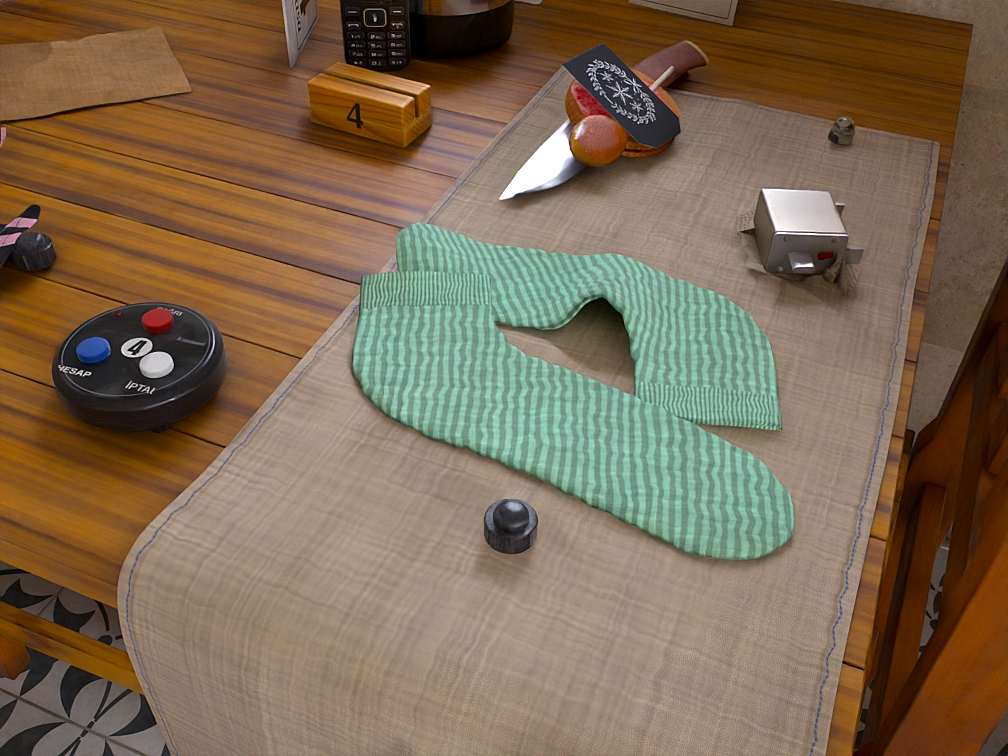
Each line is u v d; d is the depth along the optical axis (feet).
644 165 2.292
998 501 1.977
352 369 1.744
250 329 1.824
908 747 2.030
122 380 1.591
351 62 2.588
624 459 1.577
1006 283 2.569
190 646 1.400
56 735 3.860
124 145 2.309
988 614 1.721
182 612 1.388
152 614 1.410
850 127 2.354
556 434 1.604
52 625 3.741
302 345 1.794
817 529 1.501
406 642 1.323
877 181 2.265
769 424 1.642
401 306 1.834
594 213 2.133
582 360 1.764
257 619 1.357
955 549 2.194
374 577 1.404
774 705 1.273
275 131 2.376
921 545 2.870
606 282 1.790
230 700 1.431
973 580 1.730
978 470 2.234
